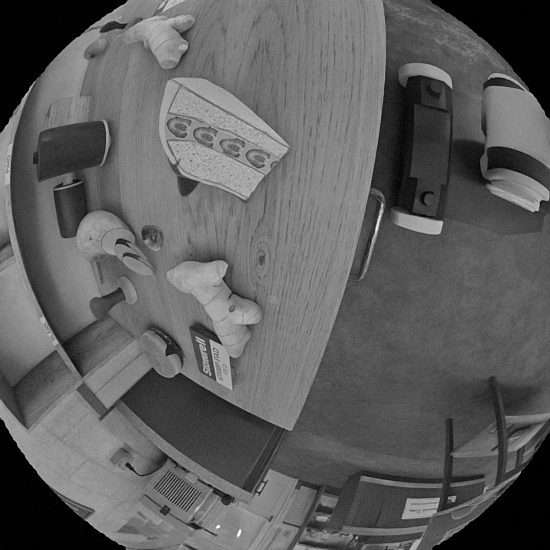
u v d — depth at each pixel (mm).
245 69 132
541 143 66
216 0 87
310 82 122
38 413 190
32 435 184
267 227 192
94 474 411
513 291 623
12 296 223
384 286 928
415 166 529
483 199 473
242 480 466
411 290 878
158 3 83
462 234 680
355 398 1318
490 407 864
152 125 192
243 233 205
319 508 2385
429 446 1258
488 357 788
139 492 681
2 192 138
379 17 67
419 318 910
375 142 127
